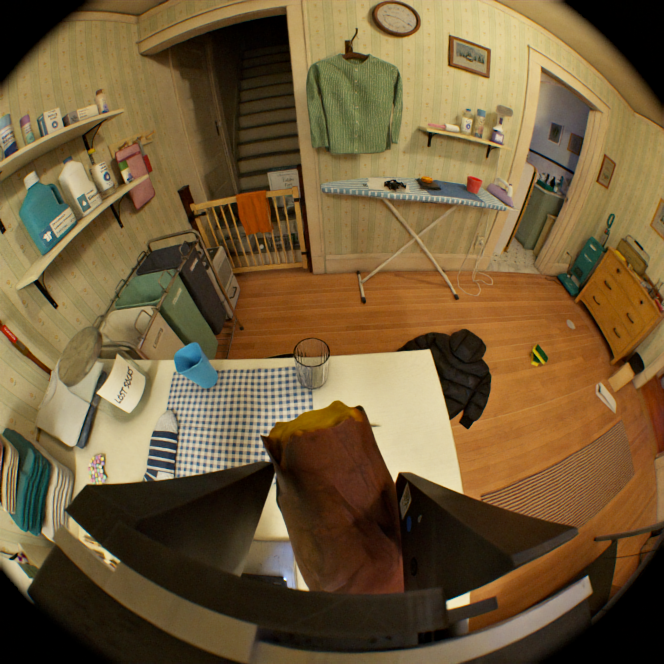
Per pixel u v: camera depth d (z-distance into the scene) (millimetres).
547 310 1687
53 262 522
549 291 1847
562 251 1744
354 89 815
